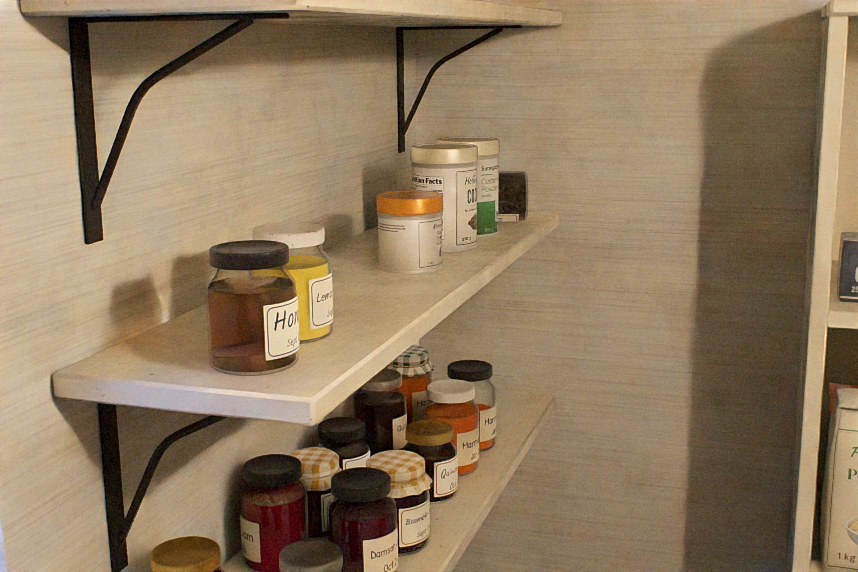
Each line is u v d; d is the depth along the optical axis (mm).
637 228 1628
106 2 781
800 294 1574
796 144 1533
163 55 1000
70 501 903
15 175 815
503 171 1674
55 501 884
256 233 932
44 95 842
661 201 1609
